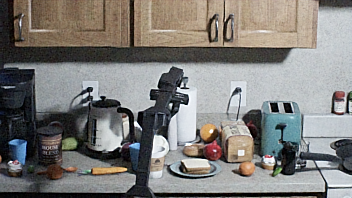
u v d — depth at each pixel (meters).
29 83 3.547
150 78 3.877
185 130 3.781
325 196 3.378
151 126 3.015
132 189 2.985
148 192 2.970
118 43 3.492
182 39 3.496
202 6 3.470
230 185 3.339
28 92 3.617
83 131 3.908
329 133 3.899
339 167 3.511
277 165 3.542
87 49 3.836
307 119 3.879
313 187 3.352
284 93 3.913
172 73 3.282
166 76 3.261
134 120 3.902
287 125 3.563
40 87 3.873
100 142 3.590
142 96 3.897
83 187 3.323
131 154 3.444
